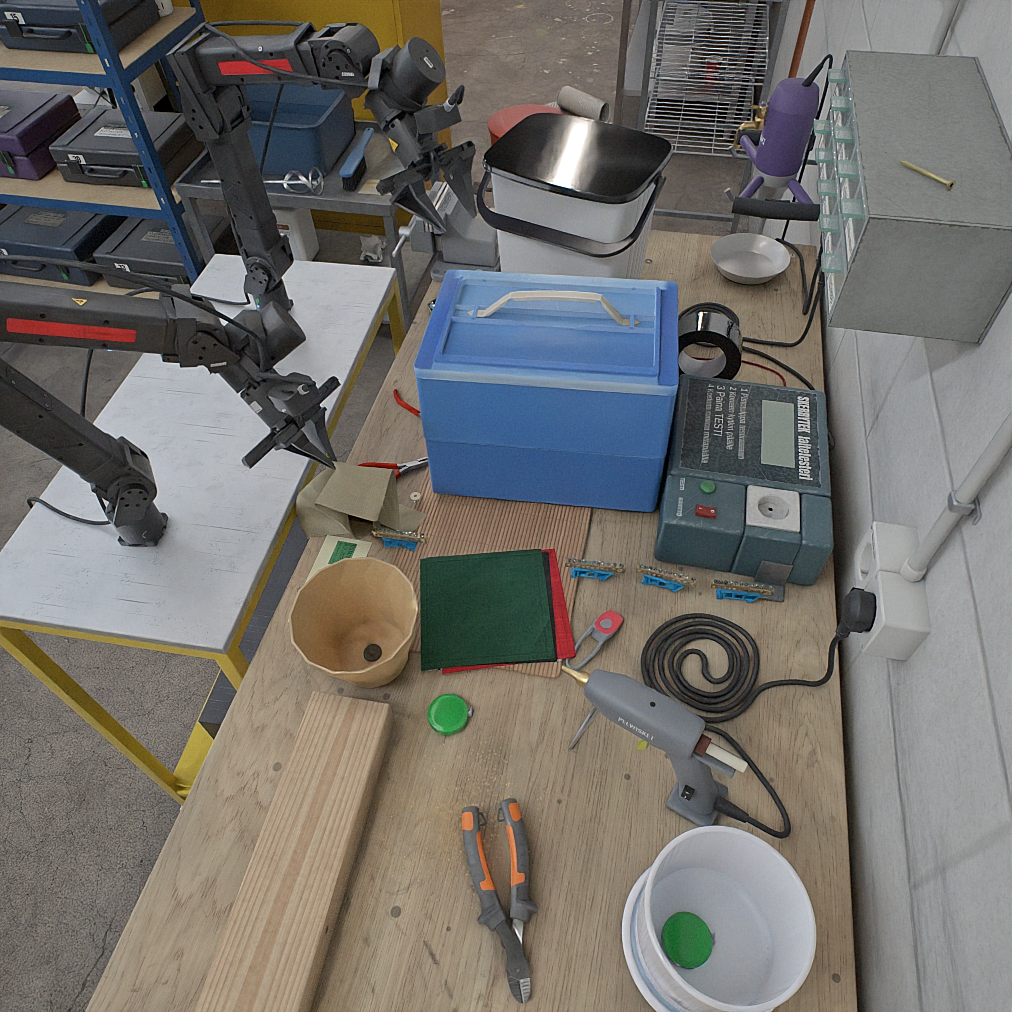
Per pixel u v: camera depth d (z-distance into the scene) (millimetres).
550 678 972
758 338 1380
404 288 2438
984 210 679
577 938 788
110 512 1046
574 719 937
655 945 662
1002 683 611
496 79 4212
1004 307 713
